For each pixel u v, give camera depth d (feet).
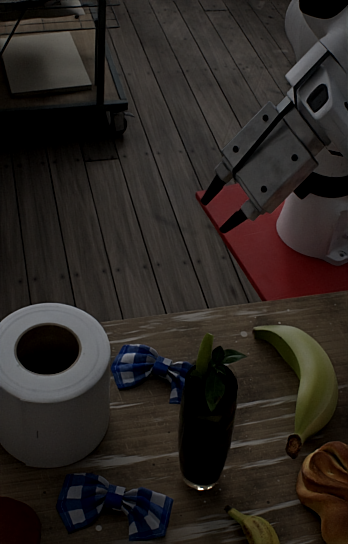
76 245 9.074
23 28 11.974
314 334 3.884
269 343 3.818
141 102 11.489
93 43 11.742
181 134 10.940
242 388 3.600
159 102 11.527
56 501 3.098
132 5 13.955
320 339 3.862
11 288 8.482
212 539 3.031
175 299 8.556
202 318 3.907
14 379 3.057
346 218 4.594
